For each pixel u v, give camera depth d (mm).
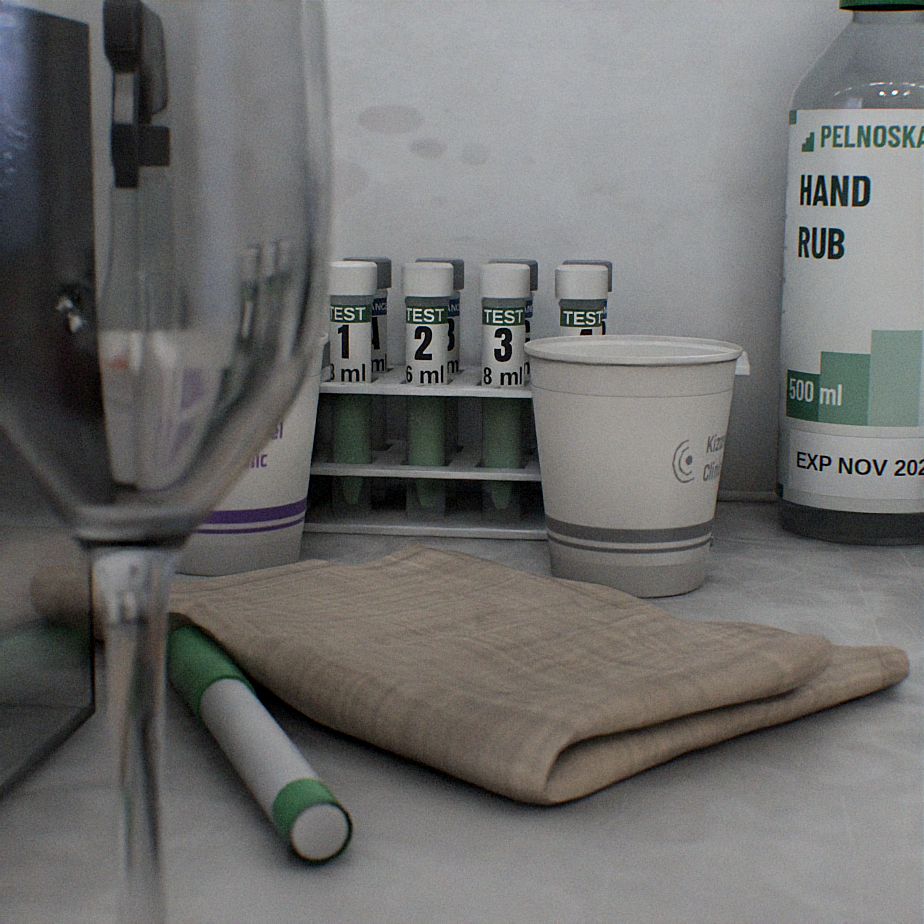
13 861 388
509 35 784
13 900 368
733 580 649
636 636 531
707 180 781
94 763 450
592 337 668
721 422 621
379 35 792
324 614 555
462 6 785
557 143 788
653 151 782
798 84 769
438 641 515
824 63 766
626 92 780
